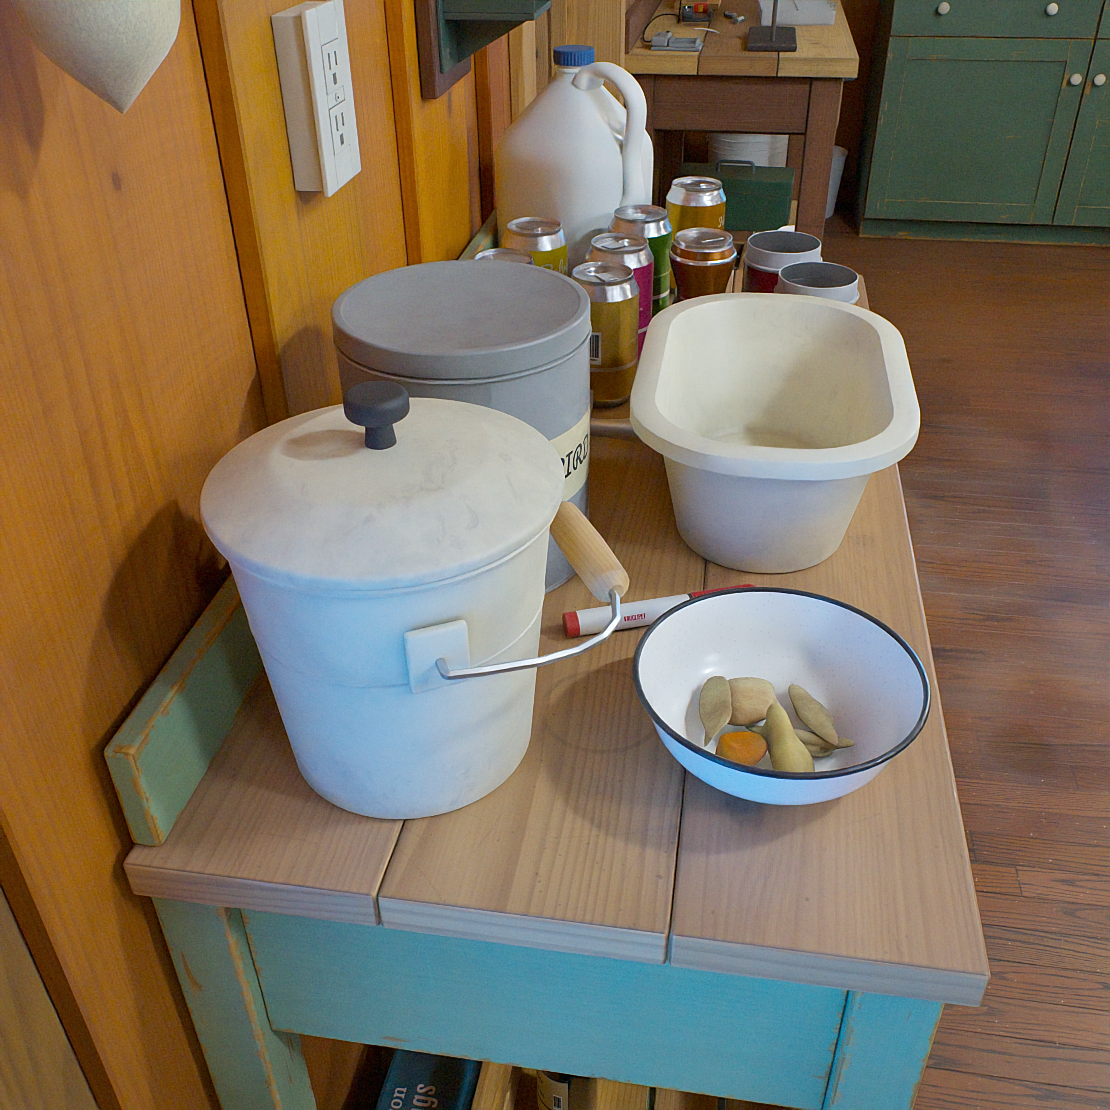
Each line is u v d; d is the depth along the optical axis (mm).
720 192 1199
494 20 1036
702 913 551
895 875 569
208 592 716
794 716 658
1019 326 3287
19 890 523
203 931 624
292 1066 737
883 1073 593
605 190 1153
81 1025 583
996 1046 1371
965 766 1774
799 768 588
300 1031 687
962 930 540
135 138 588
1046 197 3765
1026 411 2821
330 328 842
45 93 482
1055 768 1768
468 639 534
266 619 535
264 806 614
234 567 534
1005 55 3550
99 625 559
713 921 547
